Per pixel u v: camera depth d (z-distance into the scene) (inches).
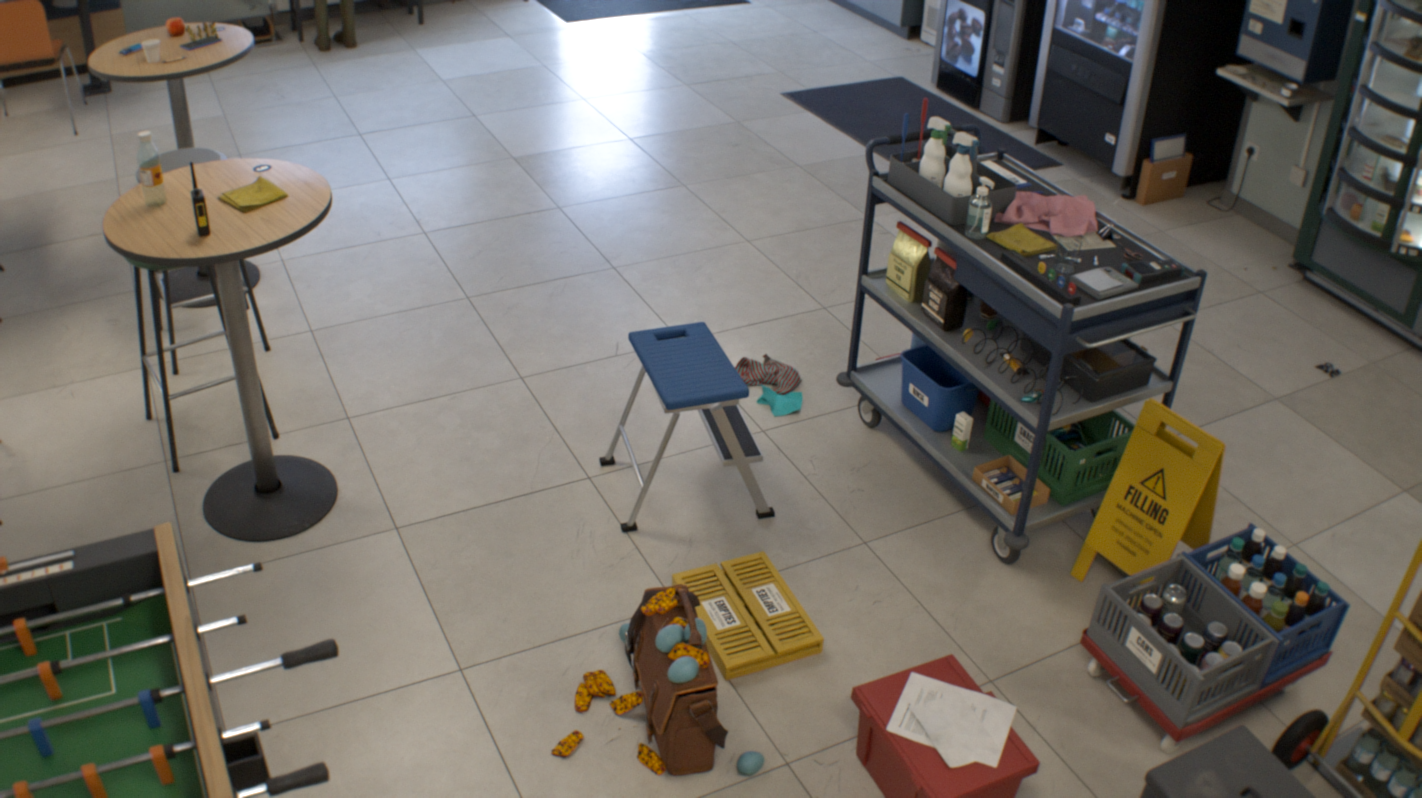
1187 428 133.19
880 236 223.48
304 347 185.76
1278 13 207.54
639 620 126.80
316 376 179.08
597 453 165.53
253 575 142.41
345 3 301.31
